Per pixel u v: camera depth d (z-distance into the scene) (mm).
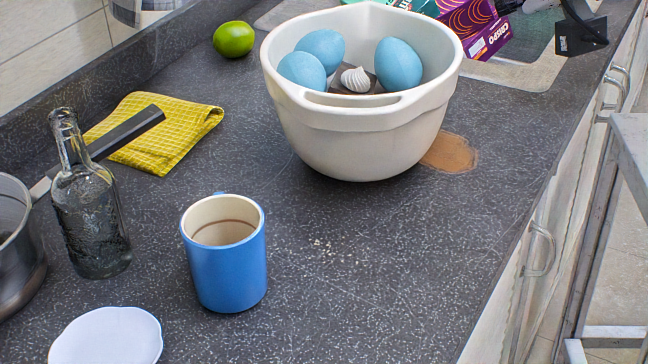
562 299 1903
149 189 911
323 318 736
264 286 752
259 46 1206
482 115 1022
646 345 1151
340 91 849
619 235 2089
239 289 722
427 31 923
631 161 1213
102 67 1035
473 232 831
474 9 1216
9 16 898
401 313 739
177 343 716
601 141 1858
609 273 1972
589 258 1479
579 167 1562
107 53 1051
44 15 945
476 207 866
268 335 721
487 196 881
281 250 817
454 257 800
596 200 1392
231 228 769
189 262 720
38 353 712
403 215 858
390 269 788
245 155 963
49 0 945
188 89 1102
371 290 765
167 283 782
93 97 1036
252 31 1160
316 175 924
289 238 832
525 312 1392
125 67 1077
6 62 913
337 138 823
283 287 772
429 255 804
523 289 1272
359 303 751
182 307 754
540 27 1484
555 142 966
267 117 1034
